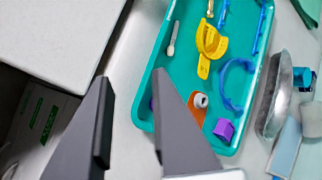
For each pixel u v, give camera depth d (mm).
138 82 364
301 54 656
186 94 413
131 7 367
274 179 608
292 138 645
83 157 68
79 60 312
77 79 313
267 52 550
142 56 365
